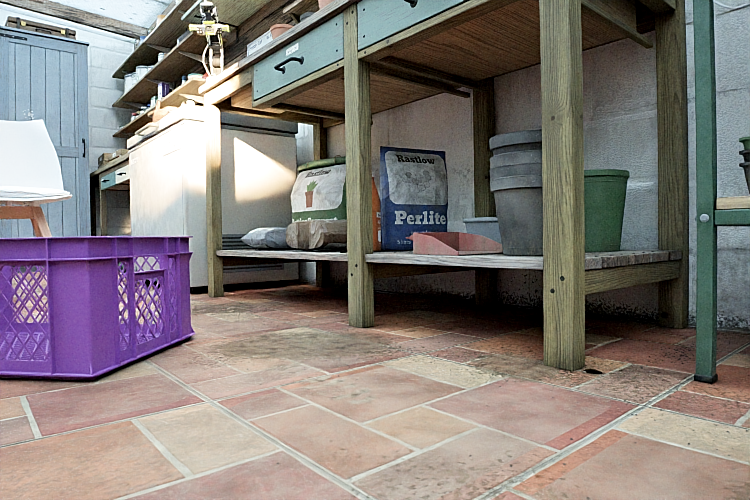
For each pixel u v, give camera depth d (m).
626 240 1.400
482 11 1.047
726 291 1.213
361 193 1.338
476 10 1.042
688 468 0.506
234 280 2.350
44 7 4.119
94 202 4.761
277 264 2.493
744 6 1.102
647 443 0.571
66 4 4.215
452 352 1.051
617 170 1.204
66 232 4.236
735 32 1.178
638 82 1.359
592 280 0.942
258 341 1.188
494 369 0.909
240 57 3.228
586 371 0.878
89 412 0.707
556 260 0.903
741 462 0.516
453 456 0.553
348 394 0.775
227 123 2.320
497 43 1.294
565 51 0.875
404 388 0.807
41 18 4.481
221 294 2.133
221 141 2.302
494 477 0.502
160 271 1.097
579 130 0.890
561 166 0.889
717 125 1.217
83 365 0.861
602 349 1.048
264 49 1.677
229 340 1.212
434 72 1.490
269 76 1.691
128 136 4.895
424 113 1.987
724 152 1.207
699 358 0.801
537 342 1.131
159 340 1.087
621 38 1.359
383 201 1.625
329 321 1.468
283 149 2.512
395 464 0.536
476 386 0.814
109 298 0.914
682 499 0.446
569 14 0.868
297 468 0.530
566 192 0.884
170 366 0.967
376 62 1.361
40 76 4.092
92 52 4.784
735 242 1.196
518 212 1.049
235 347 1.124
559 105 0.888
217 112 2.112
